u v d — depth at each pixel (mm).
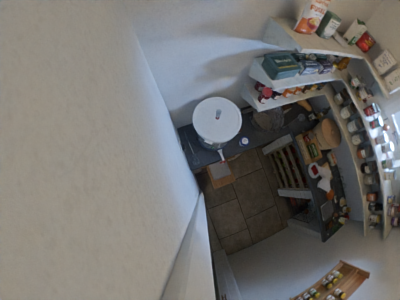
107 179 85
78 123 68
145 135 222
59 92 51
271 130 1250
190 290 89
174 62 582
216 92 955
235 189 2008
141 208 121
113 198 84
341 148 1117
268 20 448
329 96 948
